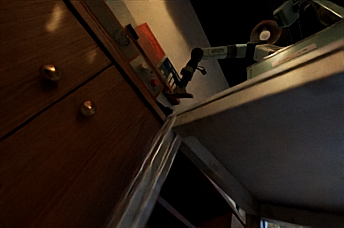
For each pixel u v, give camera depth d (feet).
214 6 7.290
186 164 2.056
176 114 1.046
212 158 1.145
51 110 0.903
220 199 2.377
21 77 0.830
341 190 0.854
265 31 4.207
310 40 1.013
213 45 8.018
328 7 1.149
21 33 0.868
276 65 1.077
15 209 0.718
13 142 0.758
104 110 1.157
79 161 0.961
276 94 0.527
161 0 4.879
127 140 1.258
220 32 7.933
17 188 0.737
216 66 7.705
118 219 0.624
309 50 0.944
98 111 1.120
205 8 7.504
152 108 1.521
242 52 2.654
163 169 0.824
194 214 2.771
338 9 1.041
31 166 0.790
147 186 0.732
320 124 0.653
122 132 1.237
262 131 0.816
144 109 1.471
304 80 0.477
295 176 0.940
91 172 1.001
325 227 0.999
